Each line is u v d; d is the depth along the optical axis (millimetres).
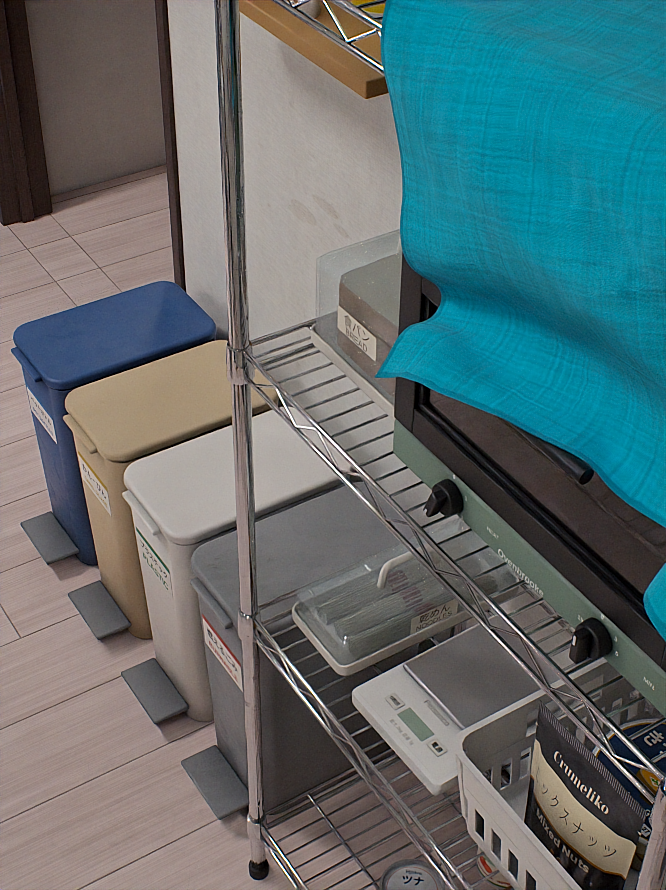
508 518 1005
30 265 2919
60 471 2121
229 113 1112
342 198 1720
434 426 1054
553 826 1172
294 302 1937
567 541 956
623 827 1102
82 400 1937
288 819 1731
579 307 798
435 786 1296
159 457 1844
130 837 1846
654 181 723
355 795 1902
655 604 698
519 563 1015
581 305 793
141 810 1879
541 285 822
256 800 1695
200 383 1970
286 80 1741
